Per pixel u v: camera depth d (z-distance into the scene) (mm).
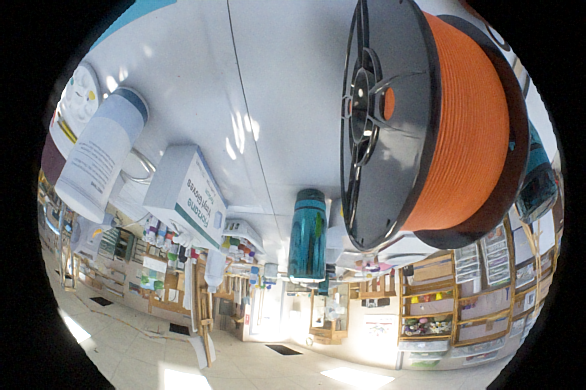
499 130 53
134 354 1447
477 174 66
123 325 2318
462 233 97
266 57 186
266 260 1223
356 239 139
